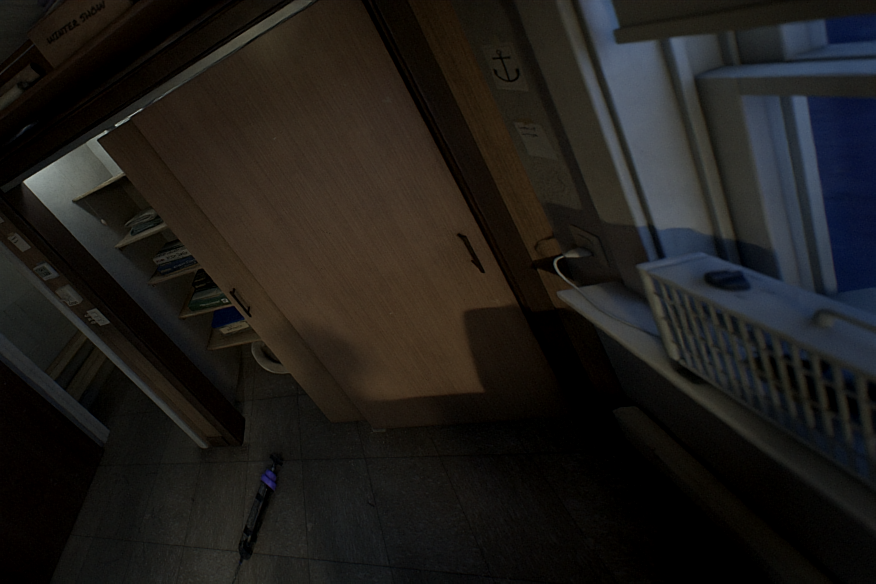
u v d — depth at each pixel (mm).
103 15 631
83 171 1737
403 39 677
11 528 1380
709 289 388
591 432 1013
